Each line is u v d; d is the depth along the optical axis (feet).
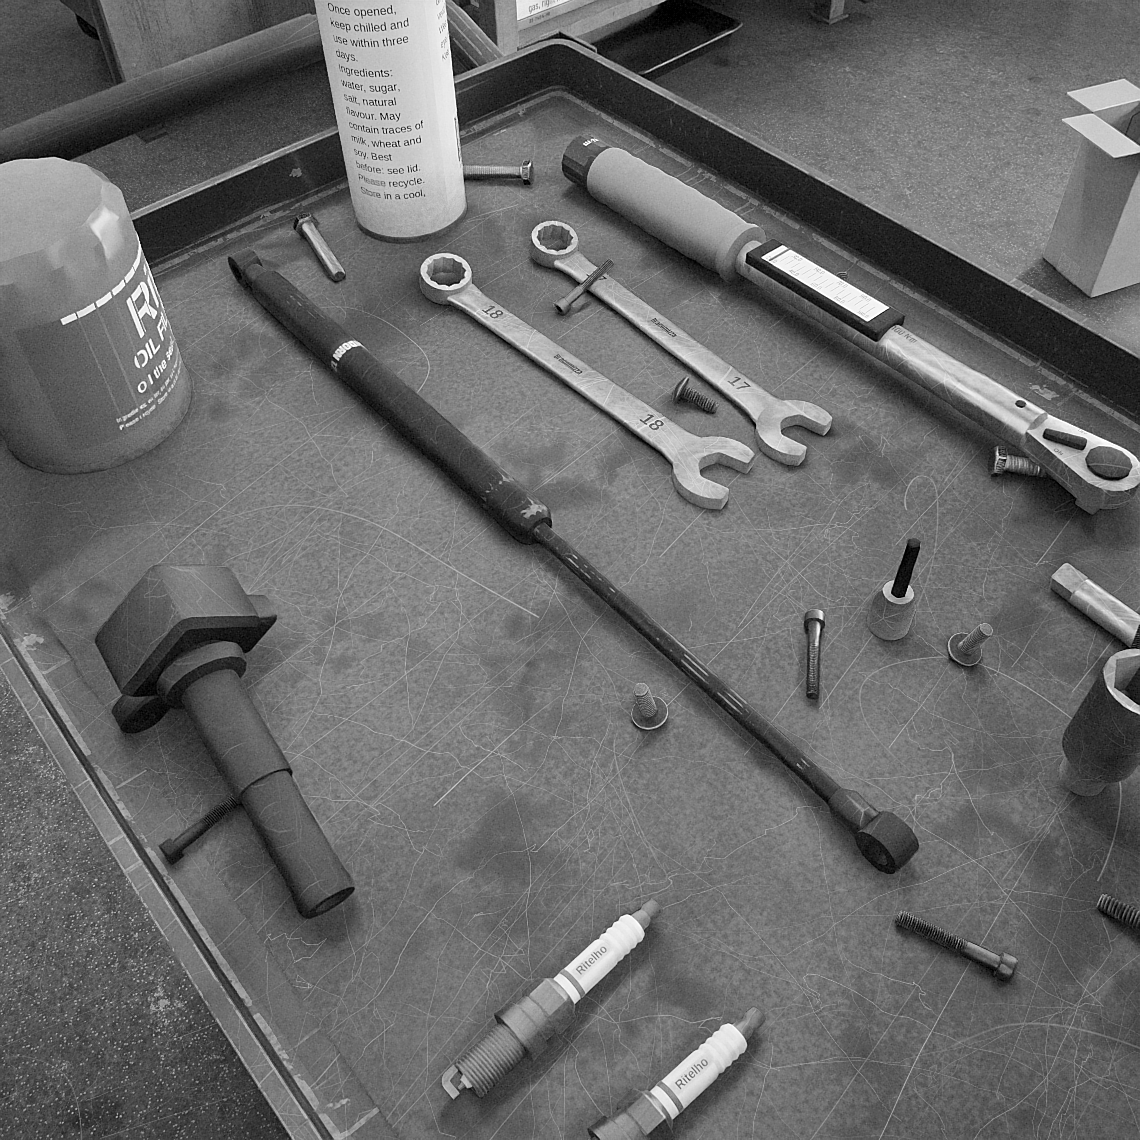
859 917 1.244
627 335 1.892
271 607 1.468
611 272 2.005
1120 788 1.335
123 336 1.603
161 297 1.996
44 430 1.646
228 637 1.354
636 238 2.070
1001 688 1.430
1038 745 1.376
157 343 1.682
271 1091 1.035
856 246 1.997
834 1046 1.157
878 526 1.609
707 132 2.142
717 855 1.297
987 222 6.582
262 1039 1.158
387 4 1.736
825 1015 1.177
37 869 4.119
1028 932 1.227
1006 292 1.793
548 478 1.685
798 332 1.888
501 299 1.963
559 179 2.203
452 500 1.662
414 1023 1.183
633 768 1.372
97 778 1.366
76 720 1.435
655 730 1.405
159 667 1.314
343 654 1.490
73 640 1.515
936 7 8.412
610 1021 1.180
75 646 1.509
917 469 1.679
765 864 1.288
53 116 2.051
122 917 3.995
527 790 1.356
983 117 7.354
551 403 1.790
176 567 1.326
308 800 1.354
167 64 7.169
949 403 1.706
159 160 7.258
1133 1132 1.091
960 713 1.408
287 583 1.569
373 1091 1.140
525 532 1.566
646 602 1.533
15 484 1.708
